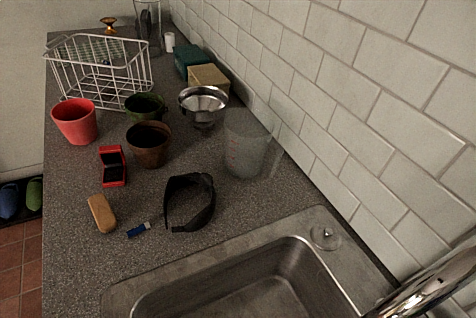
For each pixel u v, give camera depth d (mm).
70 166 689
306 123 666
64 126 681
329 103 579
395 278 538
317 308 595
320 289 572
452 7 339
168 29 1425
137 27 1260
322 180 665
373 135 498
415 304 207
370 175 527
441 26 356
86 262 516
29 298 1263
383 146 485
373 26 444
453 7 338
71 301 466
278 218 623
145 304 497
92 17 1356
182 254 544
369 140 509
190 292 558
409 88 416
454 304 433
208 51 1123
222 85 897
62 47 1163
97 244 544
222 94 831
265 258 620
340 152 586
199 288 565
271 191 679
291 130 734
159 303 528
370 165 521
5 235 1479
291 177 718
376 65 457
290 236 593
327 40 540
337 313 537
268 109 810
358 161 548
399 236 499
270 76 757
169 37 1173
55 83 967
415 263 482
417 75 400
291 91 688
